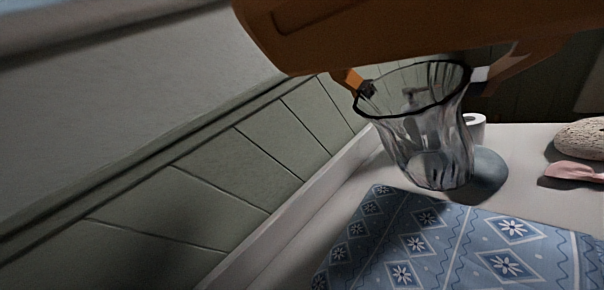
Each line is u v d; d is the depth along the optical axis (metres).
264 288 0.243
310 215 0.307
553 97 0.681
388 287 0.177
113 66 0.162
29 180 0.146
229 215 0.244
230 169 0.233
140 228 0.187
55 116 0.148
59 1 0.204
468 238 0.180
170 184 0.195
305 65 0.123
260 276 0.262
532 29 0.059
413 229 0.213
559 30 0.057
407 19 0.071
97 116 0.162
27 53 0.134
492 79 0.087
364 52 0.094
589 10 0.050
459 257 0.172
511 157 0.238
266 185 0.272
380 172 0.329
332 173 0.320
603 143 0.179
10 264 0.141
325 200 0.324
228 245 0.252
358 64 0.104
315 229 0.288
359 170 0.362
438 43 0.075
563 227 0.161
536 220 0.173
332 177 0.323
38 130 0.144
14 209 0.144
